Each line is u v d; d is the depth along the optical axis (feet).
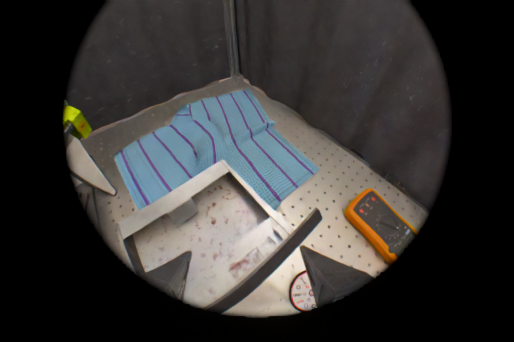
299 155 1.437
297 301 0.703
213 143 1.420
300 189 1.226
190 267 0.398
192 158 1.295
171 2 1.498
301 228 0.409
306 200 1.165
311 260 0.334
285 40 1.514
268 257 0.358
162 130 1.494
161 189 1.211
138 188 1.208
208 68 2.196
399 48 0.862
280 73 1.757
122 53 1.481
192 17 1.711
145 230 0.451
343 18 1.010
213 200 0.533
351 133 1.383
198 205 0.518
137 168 1.337
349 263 0.865
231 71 2.336
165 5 1.491
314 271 0.304
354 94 1.243
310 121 1.685
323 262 0.321
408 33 0.790
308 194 1.197
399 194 1.154
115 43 1.396
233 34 1.994
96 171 0.371
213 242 0.447
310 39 1.354
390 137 1.129
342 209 1.127
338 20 1.040
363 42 1.030
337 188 1.222
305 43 1.412
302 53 1.482
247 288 0.327
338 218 1.066
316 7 1.178
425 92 0.837
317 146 1.516
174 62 1.888
